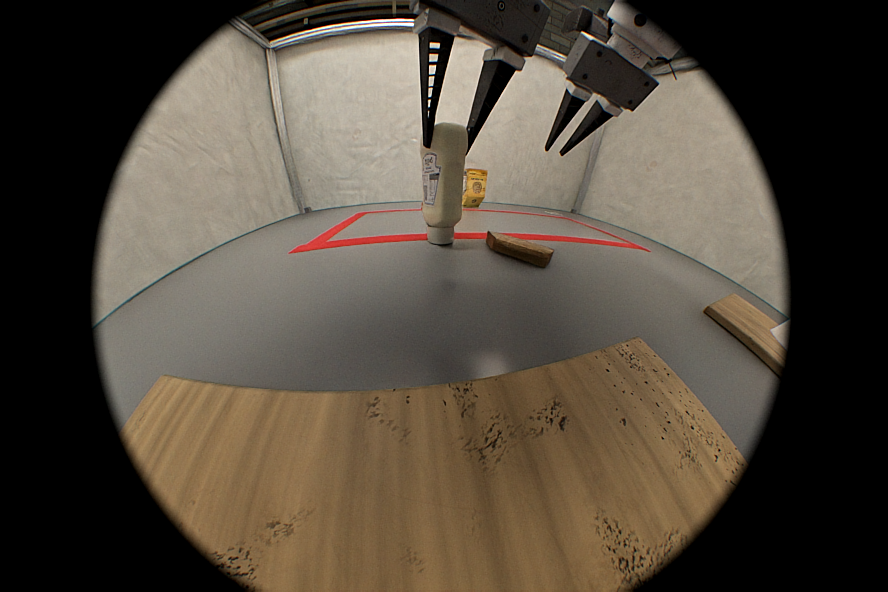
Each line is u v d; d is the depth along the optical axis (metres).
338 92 0.456
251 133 0.354
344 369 0.075
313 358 0.079
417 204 0.699
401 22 0.296
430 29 0.061
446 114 0.585
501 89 0.112
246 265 0.189
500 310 0.114
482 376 0.075
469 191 0.565
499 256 0.197
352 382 0.070
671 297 0.133
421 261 0.180
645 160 0.456
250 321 0.097
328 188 0.711
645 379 0.054
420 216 0.424
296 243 0.259
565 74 0.109
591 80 0.099
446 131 0.134
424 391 0.058
